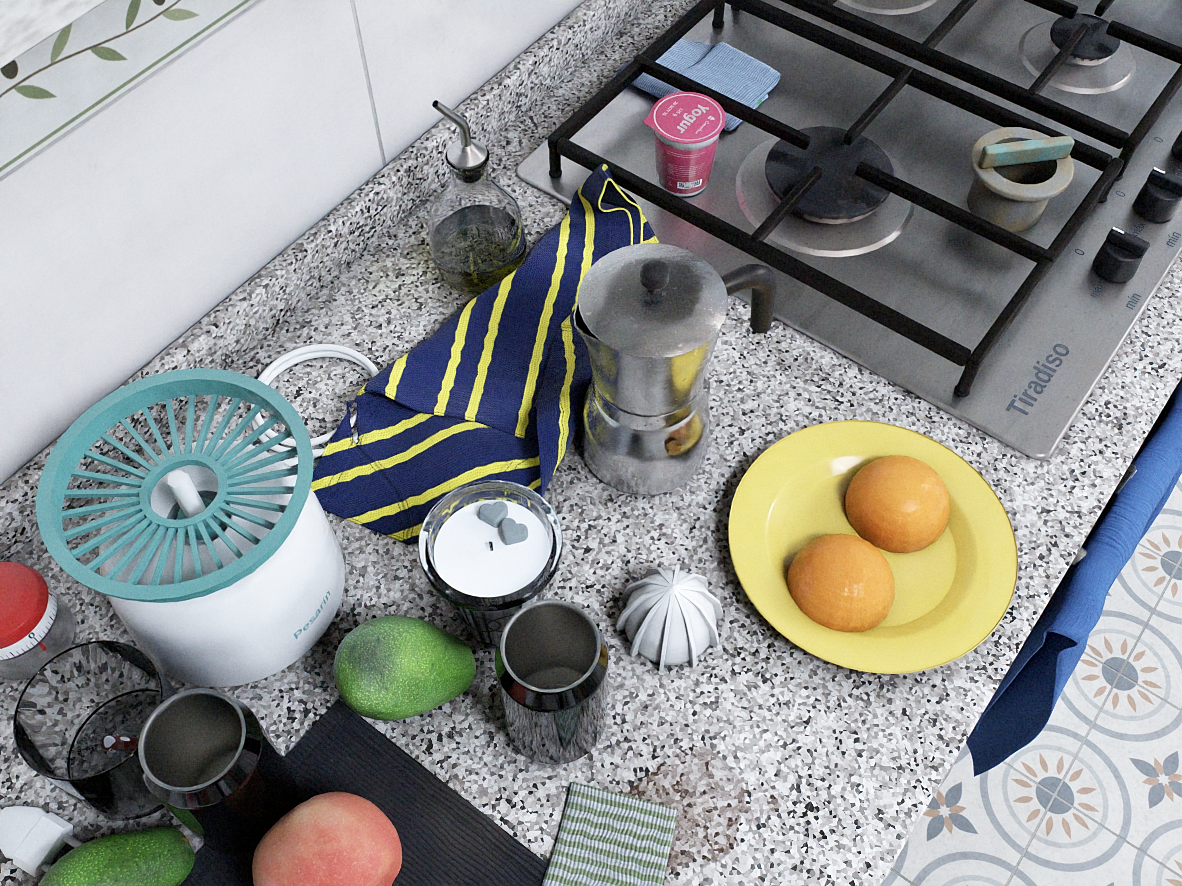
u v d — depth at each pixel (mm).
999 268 969
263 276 908
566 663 768
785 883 705
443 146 1003
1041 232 992
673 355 718
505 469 859
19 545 828
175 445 716
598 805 728
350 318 950
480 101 1020
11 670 763
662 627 758
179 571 668
